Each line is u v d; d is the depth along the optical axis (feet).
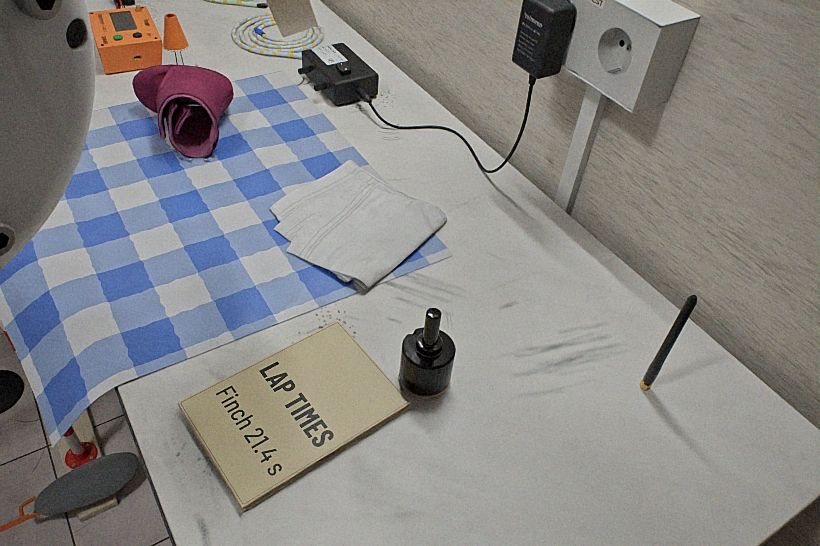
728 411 1.791
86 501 3.965
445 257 2.140
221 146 2.483
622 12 1.767
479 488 1.575
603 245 2.247
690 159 1.915
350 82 2.698
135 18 2.920
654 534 1.526
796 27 1.539
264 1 3.441
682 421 1.756
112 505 4.097
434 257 2.136
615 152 2.156
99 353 1.763
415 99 2.845
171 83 2.356
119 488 4.062
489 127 2.703
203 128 2.508
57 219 2.115
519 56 2.022
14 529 3.981
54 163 0.452
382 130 2.652
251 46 3.051
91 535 3.990
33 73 0.412
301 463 1.557
